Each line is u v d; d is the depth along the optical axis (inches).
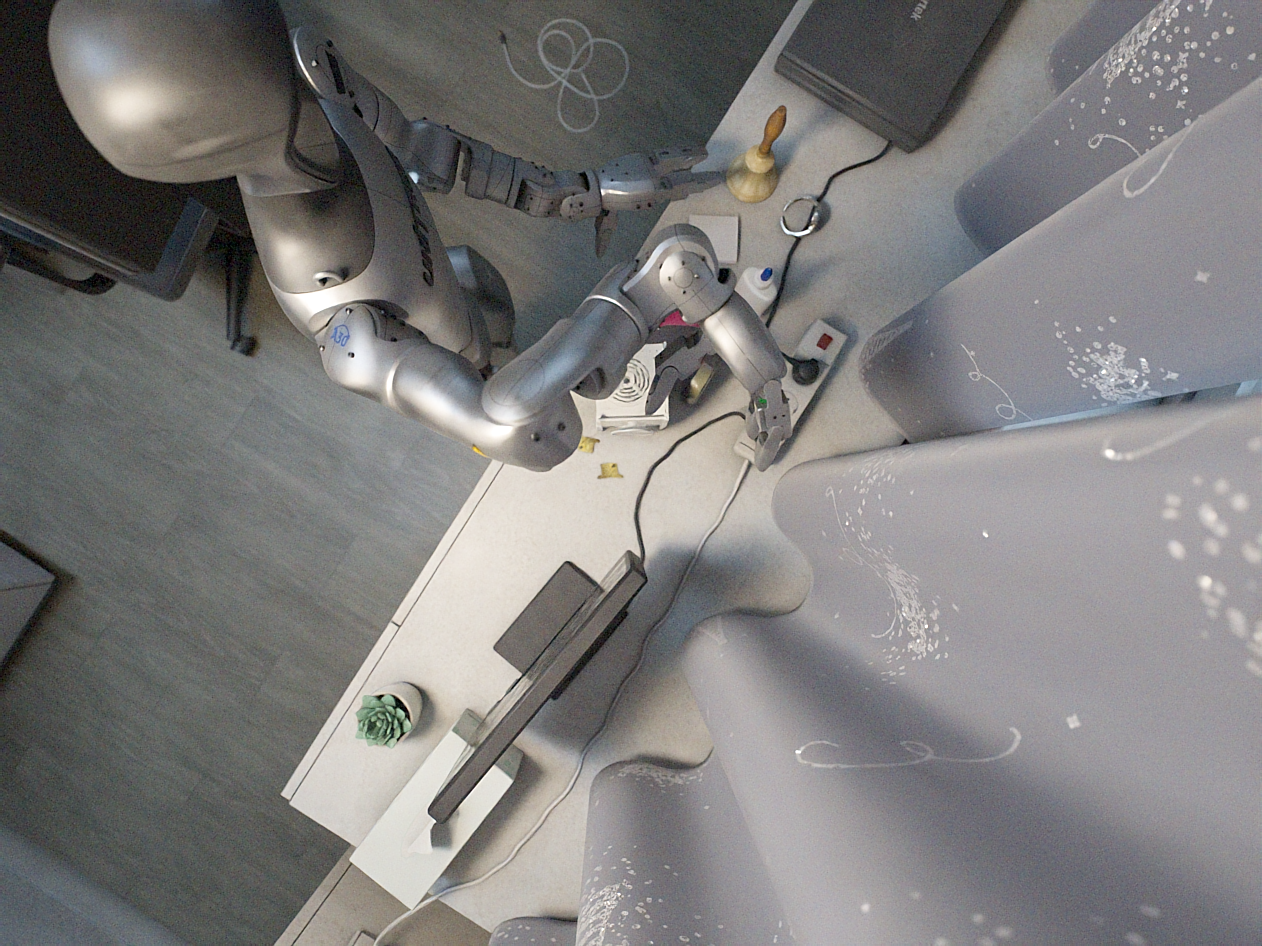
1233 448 8.34
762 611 35.14
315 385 63.90
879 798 12.67
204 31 12.09
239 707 63.14
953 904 9.43
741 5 64.82
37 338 64.02
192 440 63.78
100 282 48.52
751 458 34.01
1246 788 10.08
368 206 19.61
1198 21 19.52
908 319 27.89
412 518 63.59
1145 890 9.51
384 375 18.09
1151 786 11.61
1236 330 14.83
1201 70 20.12
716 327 18.37
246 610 63.37
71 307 64.10
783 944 18.60
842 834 11.90
